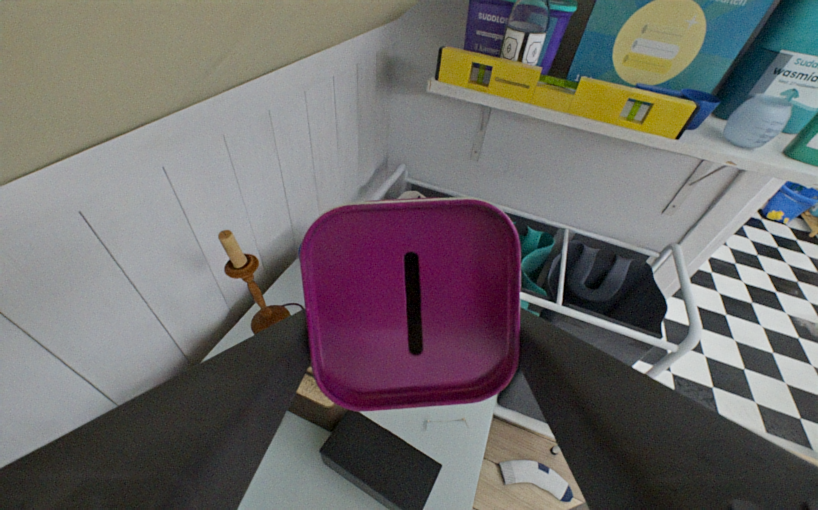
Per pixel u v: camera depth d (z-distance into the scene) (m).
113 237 0.358
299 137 0.595
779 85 0.556
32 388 0.333
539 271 0.993
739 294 1.787
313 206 0.714
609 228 0.921
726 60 0.552
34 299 0.310
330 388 0.109
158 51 0.225
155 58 0.231
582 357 0.088
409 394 0.114
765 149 0.540
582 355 0.089
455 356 0.113
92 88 0.215
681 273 0.767
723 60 0.553
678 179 0.786
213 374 0.080
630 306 0.924
